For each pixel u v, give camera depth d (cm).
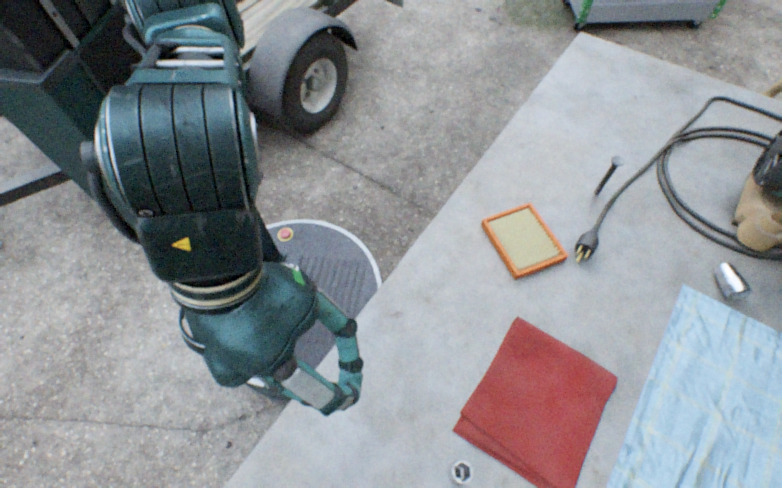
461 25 225.8
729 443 50.3
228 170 19.2
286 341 27.2
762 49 210.0
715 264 62.6
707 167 72.2
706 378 54.1
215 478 118.2
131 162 17.8
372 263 124.2
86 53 50.0
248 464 50.3
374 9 235.3
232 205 20.8
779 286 60.6
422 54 213.7
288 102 160.8
